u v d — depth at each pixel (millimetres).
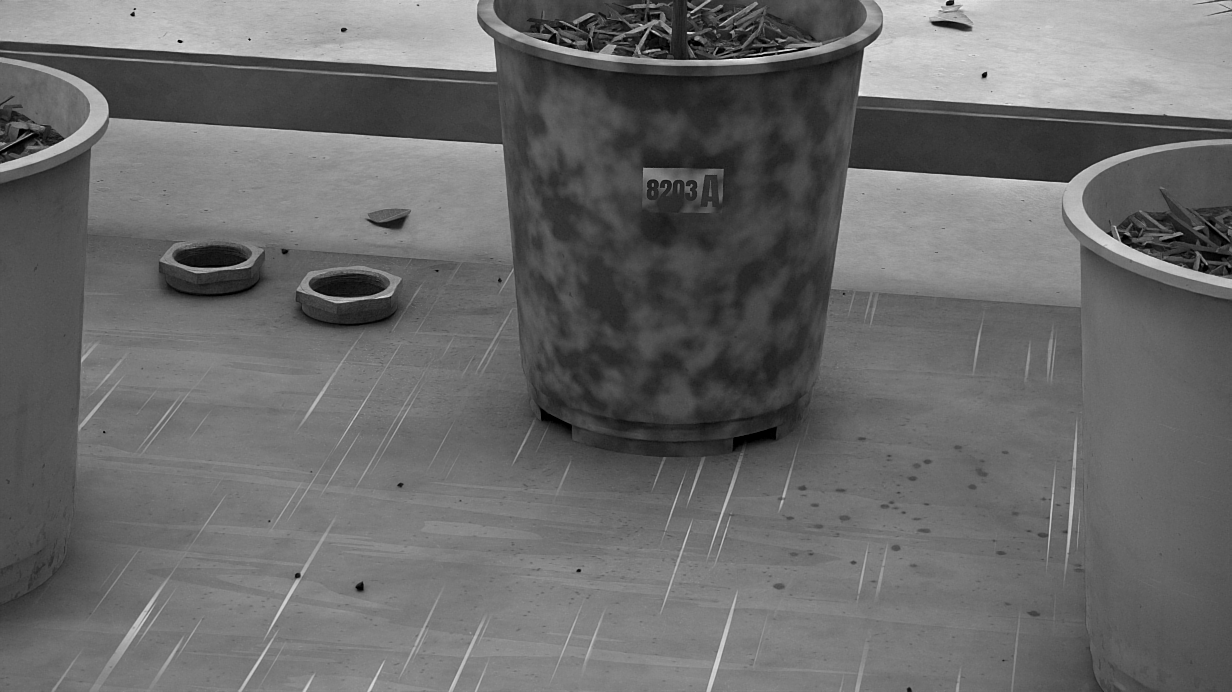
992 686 1248
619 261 1414
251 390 1525
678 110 1376
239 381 1535
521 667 1256
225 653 1263
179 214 2358
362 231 2329
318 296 1607
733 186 1396
